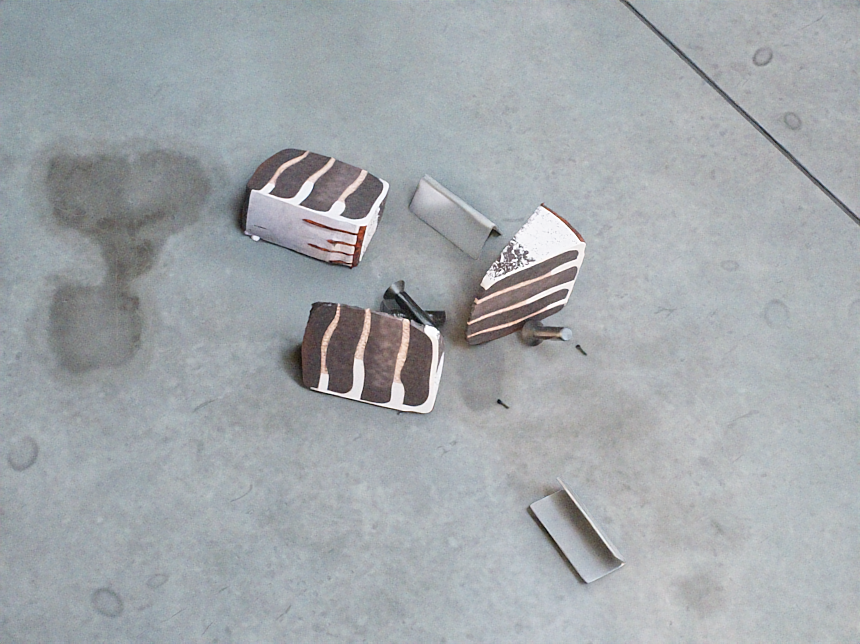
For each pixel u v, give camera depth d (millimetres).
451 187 1592
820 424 1488
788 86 1666
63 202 1567
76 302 1517
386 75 1653
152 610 1381
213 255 1546
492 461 1458
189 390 1479
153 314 1514
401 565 1409
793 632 1395
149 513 1422
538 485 1449
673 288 1549
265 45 1664
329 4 1692
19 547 1403
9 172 1581
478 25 1687
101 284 1527
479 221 1535
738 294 1549
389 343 1424
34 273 1529
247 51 1660
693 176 1610
